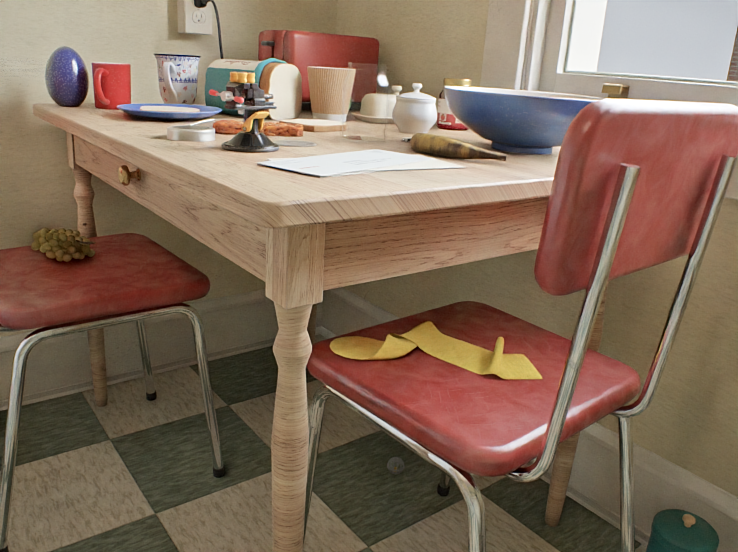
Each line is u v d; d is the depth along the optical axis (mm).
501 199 762
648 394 876
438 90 1549
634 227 678
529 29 1310
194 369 1819
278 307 704
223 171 705
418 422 784
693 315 1121
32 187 1470
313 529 1227
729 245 1053
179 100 1395
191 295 1187
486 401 831
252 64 1295
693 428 1150
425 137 944
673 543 1047
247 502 1290
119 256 1308
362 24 1745
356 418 1625
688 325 1131
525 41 1319
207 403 1294
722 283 1072
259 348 1974
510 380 892
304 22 1775
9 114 1396
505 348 994
